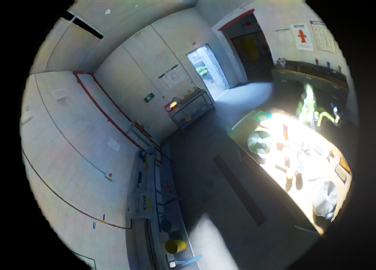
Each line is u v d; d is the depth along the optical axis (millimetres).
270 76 2661
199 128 3057
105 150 1299
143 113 3179
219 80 3963
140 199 869
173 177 2199
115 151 1532
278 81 1522
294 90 1205
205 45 2683
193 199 1519
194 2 1411
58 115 500
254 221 712
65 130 605
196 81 3230
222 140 2185
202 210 1270
